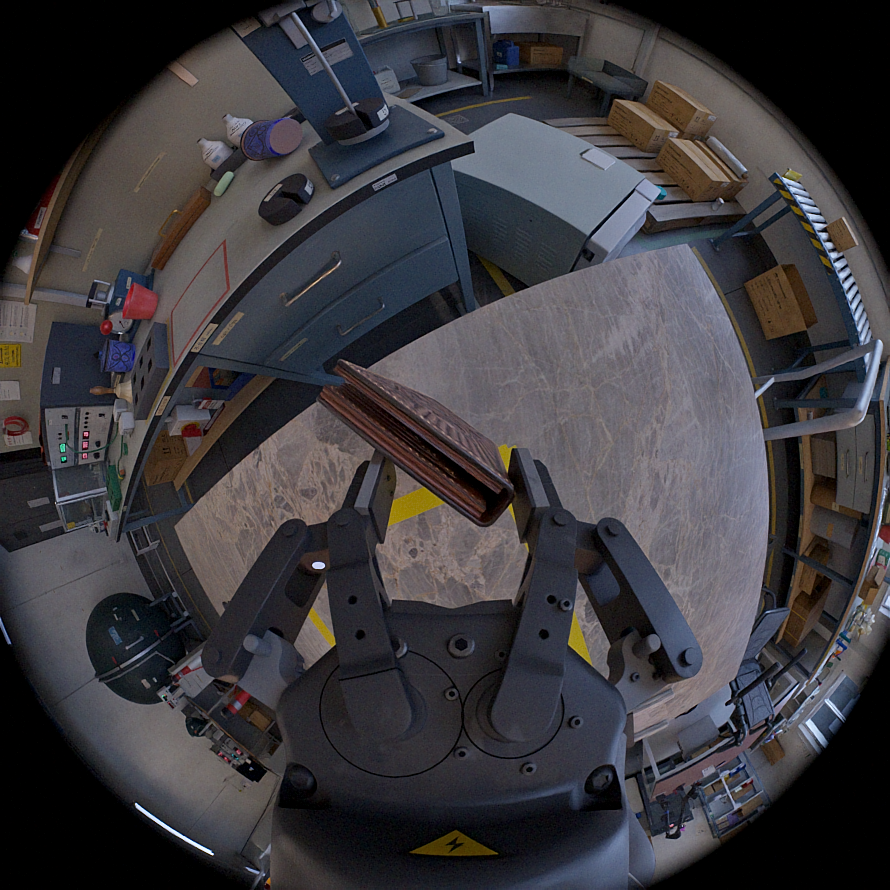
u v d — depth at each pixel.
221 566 0.398
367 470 0.101
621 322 0.240
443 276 0.640
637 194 0.406
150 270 0.364
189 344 0.328
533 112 0.703
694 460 0.240
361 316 0.654
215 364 0.464
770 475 0.779
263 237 0.278
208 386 0.999
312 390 1.155
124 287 0.263
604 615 0.066
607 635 0.062
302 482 0.327
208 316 0.312
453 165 0.485
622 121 0.439
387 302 0.650
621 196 0.417
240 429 1.269
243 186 0.274
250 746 1.703
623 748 0.235
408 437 0.104
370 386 0.099
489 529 0.293
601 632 0.285
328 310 0.552
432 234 0.450
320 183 0.252
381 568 0.322
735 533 0.232
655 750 0.868
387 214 0.345
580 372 0.257
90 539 1.263
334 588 0.055
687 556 0.252
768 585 0.802
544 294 0.251
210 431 1.080
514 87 0.639
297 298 0.407
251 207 0.276
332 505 0.323
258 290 0.356
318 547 0.075
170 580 1.853
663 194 0.569
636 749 1.137
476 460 0.096
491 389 0.275
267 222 0.274
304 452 0.321
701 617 0.253
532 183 0.462
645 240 0.794
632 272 0.226
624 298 0.234
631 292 0.231
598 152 0.383
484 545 0.296
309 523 0.333
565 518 0.076
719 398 0.223
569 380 0.260
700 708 0.762
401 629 0.053
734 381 0.213
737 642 0.235
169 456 1.011
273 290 0.382
